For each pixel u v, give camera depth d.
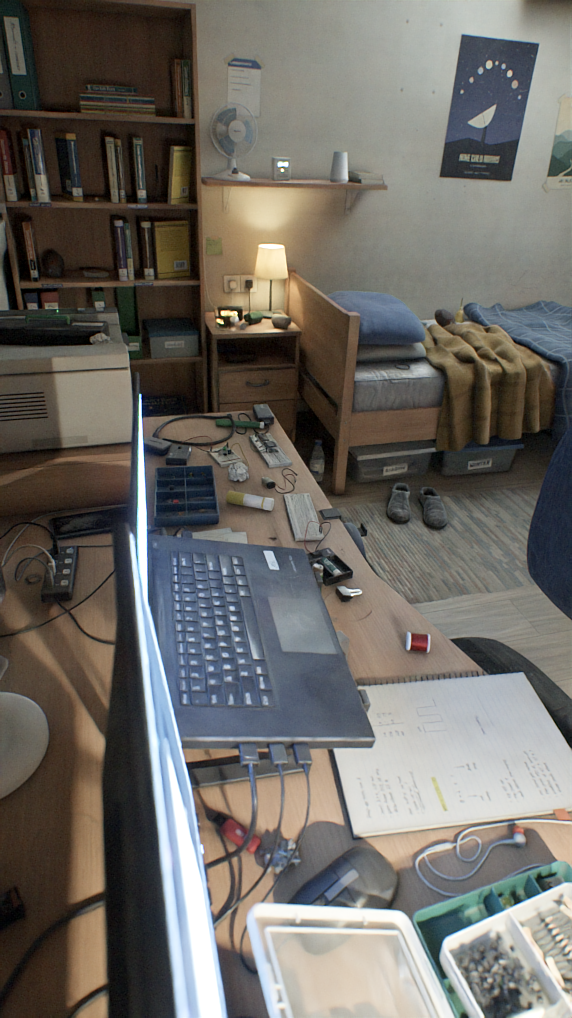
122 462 1.239
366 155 3.094
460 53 2.981
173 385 3.375
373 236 3.298
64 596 1.010
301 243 3.218
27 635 0.949
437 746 0.794
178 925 0.258
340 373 2.642
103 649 0.930
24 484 1.207
